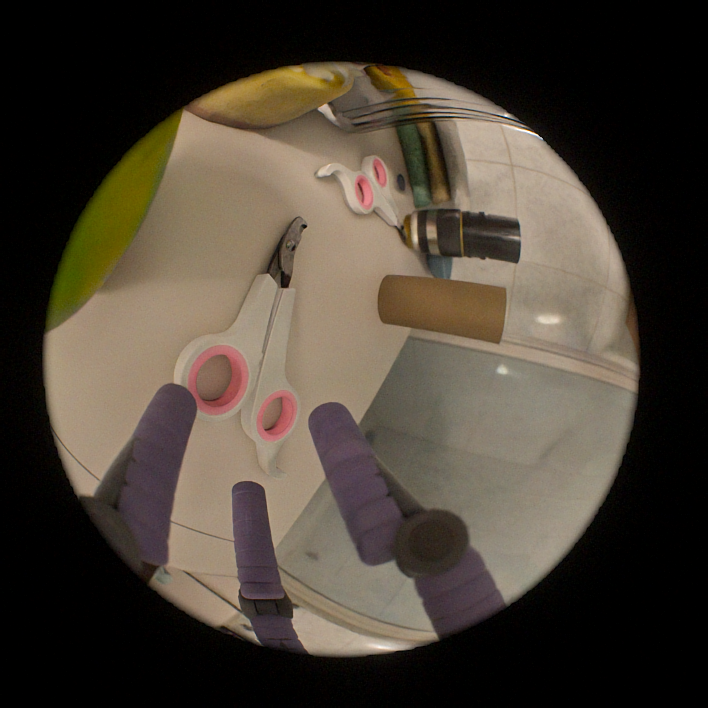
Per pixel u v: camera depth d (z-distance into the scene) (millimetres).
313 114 74
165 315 58
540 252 297
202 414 68
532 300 372
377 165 130
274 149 69
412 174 184
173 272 56
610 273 183
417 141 154
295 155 79
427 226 180
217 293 72
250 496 70
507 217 142
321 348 131
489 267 391
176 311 61
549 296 339
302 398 125
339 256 127
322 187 100
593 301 259
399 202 182
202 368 73
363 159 120
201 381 74
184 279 60
